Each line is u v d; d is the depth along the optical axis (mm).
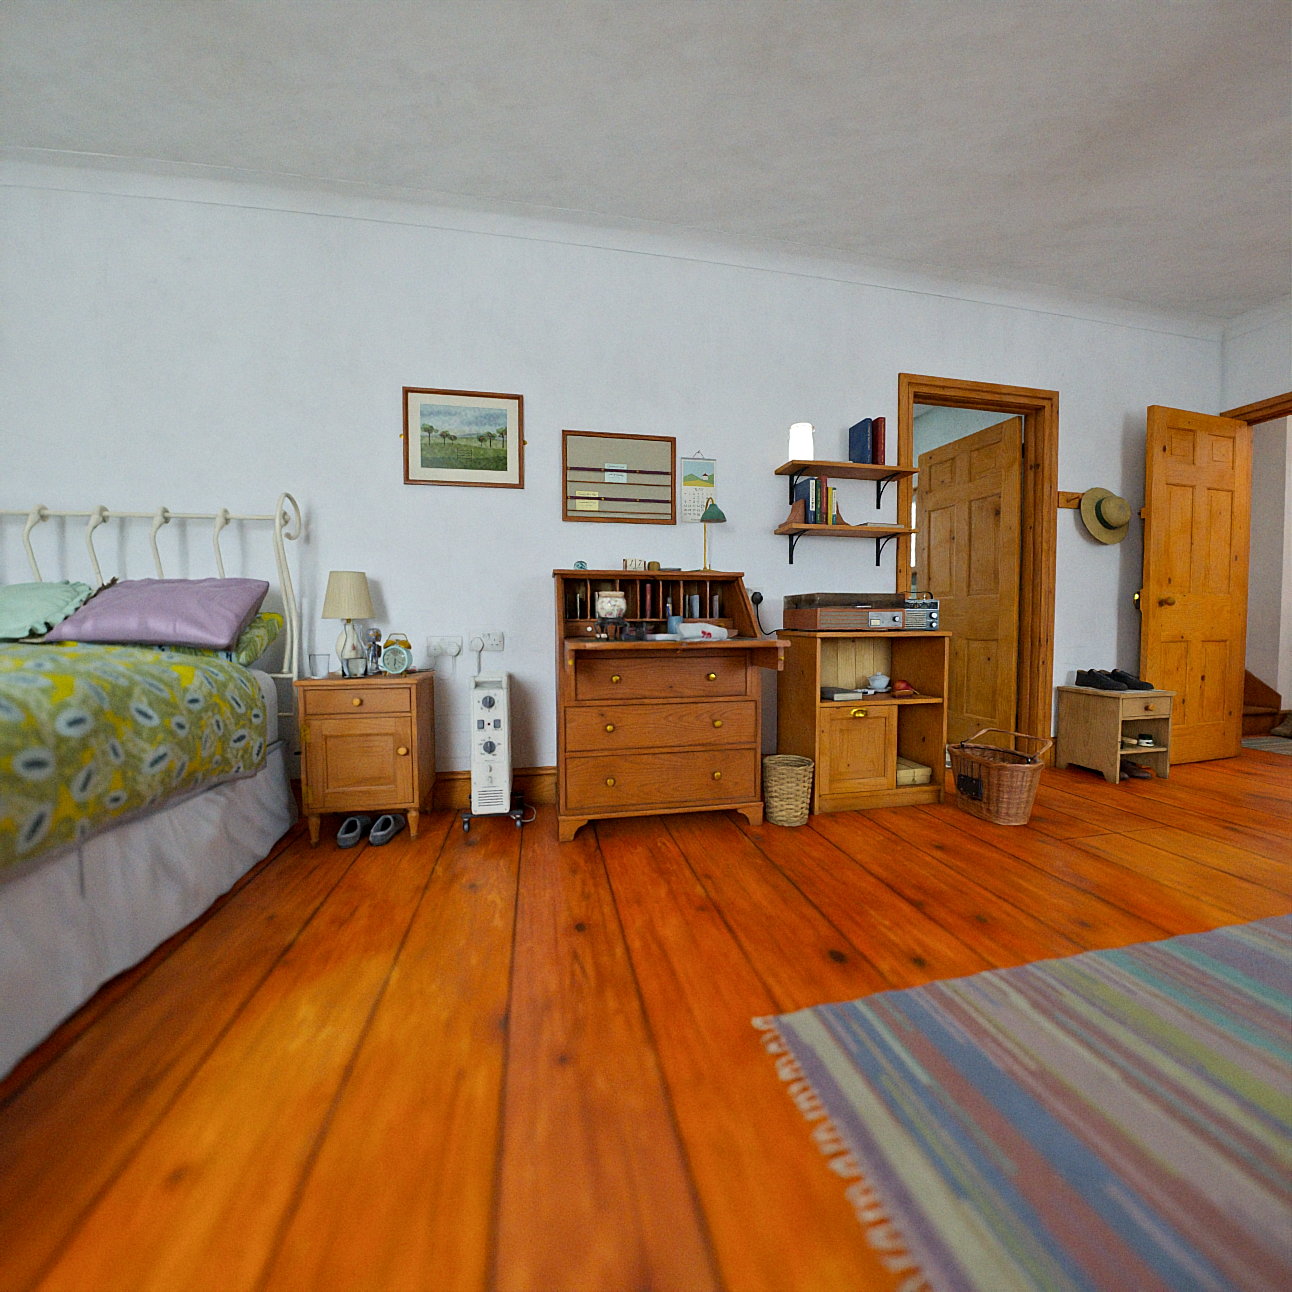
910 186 2220
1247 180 2123
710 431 2623
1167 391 3179
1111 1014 1125
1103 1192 763
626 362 2528
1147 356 3138
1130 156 2036
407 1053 1046
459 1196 777
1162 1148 825
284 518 2158
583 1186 794
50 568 2104
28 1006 993
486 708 2095
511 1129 887
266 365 2229
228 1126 880
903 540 2834
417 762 2057
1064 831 2143
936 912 1558
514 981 1267
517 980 1270
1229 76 1699
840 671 2780
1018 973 1274
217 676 1662
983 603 3377
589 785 2102
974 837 2098
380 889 1702
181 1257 685
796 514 2582
